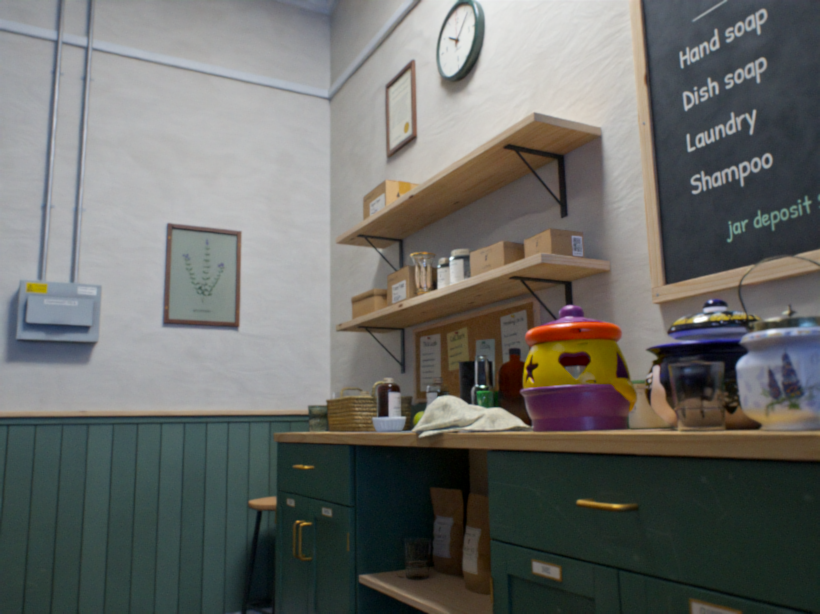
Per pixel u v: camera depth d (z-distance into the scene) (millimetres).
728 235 1467
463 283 1984
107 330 2996
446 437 1576
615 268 1768
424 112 2730
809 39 1336
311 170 3559
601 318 1801
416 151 2769
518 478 1352
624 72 1783
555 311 1963
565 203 1945
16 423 2773
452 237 2483
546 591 1270
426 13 2767
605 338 1345
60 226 2975
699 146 1547
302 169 3537
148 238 3135
